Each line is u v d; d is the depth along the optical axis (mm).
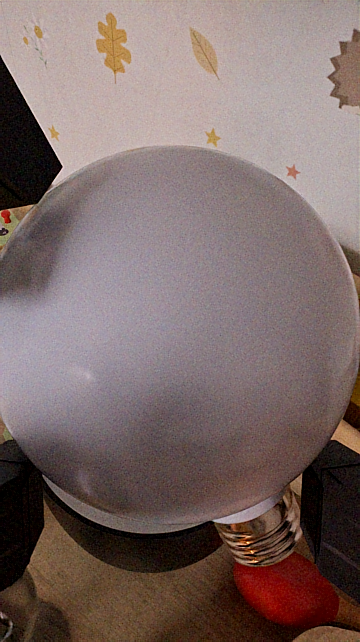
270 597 339
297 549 399
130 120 540
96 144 600
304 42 375
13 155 84
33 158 86
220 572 386
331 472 115
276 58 396
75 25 506
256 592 343
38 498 128
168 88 481
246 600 352
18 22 556
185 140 508
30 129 86
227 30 408
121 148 576
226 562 391
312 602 338
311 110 404
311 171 439
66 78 562
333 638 219
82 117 586
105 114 558
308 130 417
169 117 503
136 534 259
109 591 374
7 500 110
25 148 85
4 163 83
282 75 402
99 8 474
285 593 337
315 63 380
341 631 222
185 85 467
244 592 349
